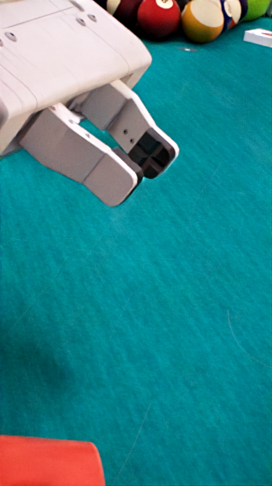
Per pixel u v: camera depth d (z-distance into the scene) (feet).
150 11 4.700
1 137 1.450
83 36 1.794
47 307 2.125
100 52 1.787
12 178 2.807
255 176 3.121
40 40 1.656
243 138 3.485
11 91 1.446
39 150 1.576
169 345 2.046
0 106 1.403
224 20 4.940
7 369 1.874
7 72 1.485
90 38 1.809
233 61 4.607
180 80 4.132
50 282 2.236
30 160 2.967
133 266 2.377
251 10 5.499
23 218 2.553
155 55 4.497
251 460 1.713
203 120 3.625
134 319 2.129
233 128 3.584
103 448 1.685
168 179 2.982
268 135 3.563
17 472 0.983
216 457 1.707
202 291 2.303
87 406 1.796
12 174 2.837
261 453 1.736
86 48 1.759
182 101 3.829
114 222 2.613
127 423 1.764
